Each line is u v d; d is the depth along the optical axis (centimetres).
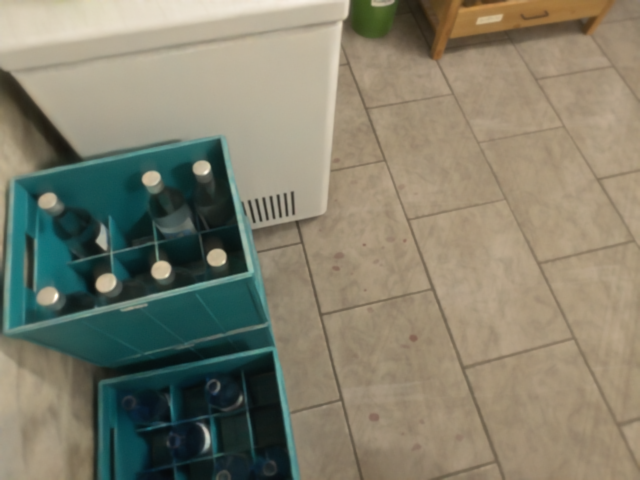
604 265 146.0
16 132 85.7
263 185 121.6
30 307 73.8
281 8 73.7
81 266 93.5
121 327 77.4
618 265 146.1
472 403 125.9
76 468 82.6
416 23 197.4
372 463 118.5
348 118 171.9
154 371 96.0
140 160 82.8
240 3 72.7
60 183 82.4
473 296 140.2
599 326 136.6
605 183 160.6
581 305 139.6
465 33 177.0
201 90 85.4
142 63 76.5
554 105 177.2
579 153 166.6
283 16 75.0
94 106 82.4
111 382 94.7
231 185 78.5
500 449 120.4
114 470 93.7
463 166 162.7
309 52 83.5
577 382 128.8
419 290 141.0
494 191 158.1
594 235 150.9
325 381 127.8
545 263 146.1
